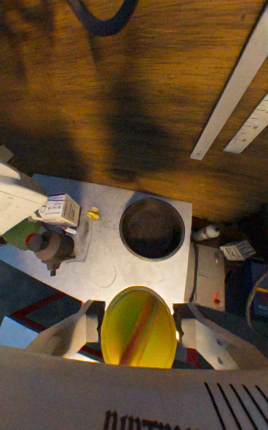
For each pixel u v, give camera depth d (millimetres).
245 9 93
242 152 223
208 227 517
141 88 180
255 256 586
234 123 184
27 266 405
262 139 190
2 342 309
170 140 251
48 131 321
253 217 398
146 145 281
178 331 61
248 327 876
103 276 372
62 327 51
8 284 1198
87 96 213
